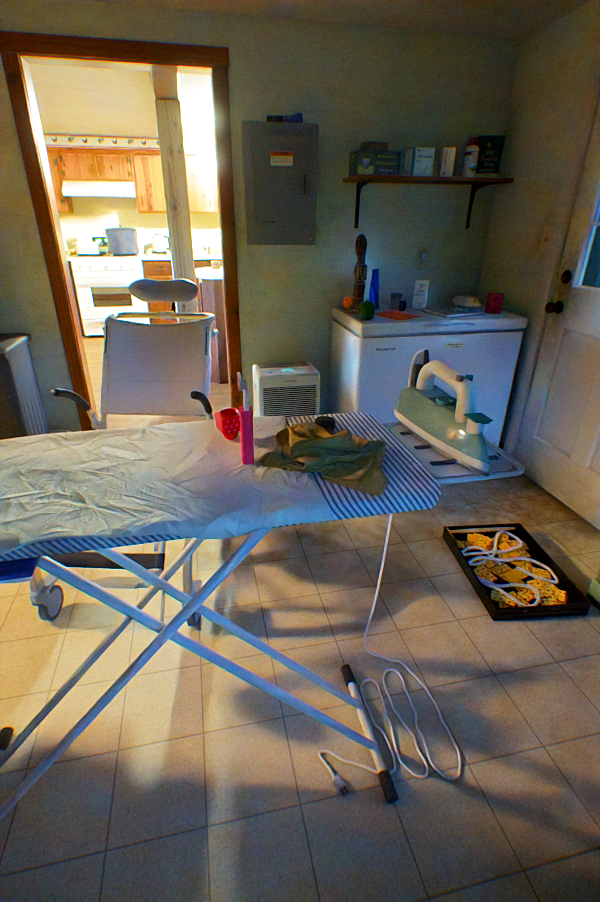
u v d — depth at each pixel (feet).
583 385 7.161
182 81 10.153
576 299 7.081
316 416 3.445
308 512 2.328
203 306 12.686
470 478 2.704
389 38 7.335
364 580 6.096
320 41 7.169
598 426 6.898
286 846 3.503
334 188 8.102
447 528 6.649
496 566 6.262
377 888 3.285
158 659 4.989
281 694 3.518
